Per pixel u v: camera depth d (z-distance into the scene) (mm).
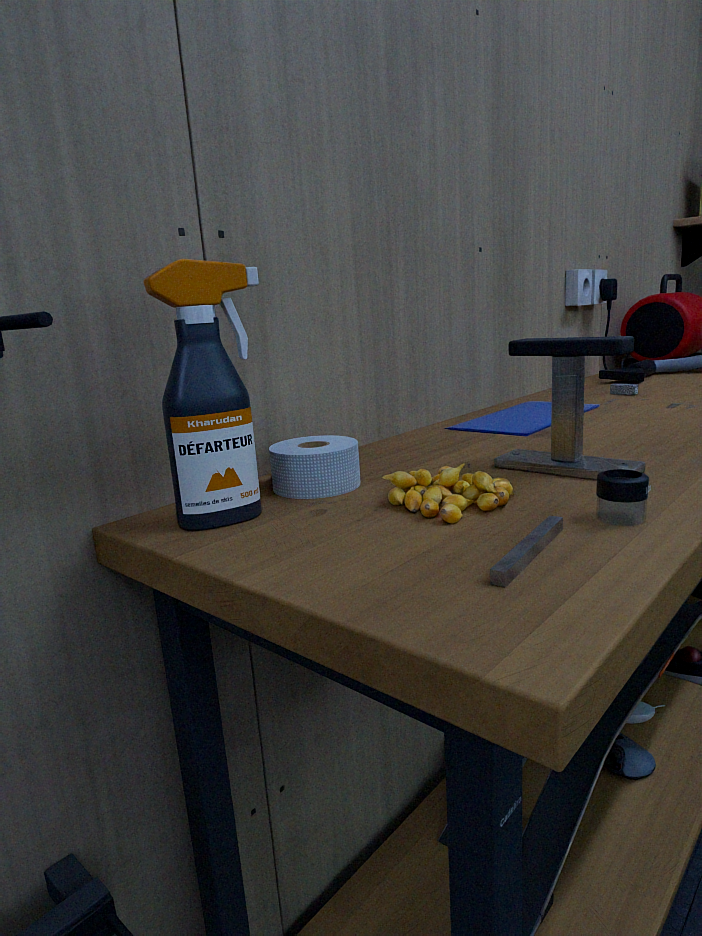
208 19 666
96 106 588
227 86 693
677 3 1766
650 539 506
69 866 636
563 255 1392
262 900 887
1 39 523
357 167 863
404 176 942
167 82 639
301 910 956
